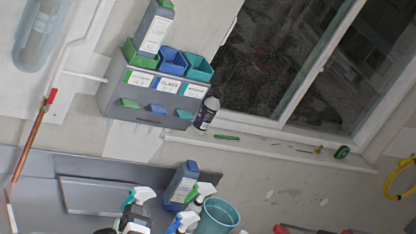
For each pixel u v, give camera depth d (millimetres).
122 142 2226
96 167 2239
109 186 2308
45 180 2169
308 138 2765
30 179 2135
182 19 1969
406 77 2783
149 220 1591
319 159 2711
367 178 2991
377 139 2922
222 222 2341
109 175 2292
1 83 1856
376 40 6043
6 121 1976
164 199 2368
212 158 2469
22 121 2000
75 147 2159
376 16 6407
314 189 2884
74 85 1961
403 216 3381
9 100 1906
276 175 2702
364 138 2940
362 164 2898
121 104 1938
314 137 2790
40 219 1992
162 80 1935
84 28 1837
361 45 6222
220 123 2488
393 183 3112
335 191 2962
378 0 6886
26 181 2116
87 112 2076
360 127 2974
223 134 2470
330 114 6810
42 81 1906
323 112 6768
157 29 1827
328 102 7141
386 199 3191
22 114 1960
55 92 1867
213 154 2455
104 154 2232
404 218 3400
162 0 1796
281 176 2720
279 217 2930
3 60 1807
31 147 2080
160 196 2419
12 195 2024
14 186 2066
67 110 2016
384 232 3421
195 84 1998
